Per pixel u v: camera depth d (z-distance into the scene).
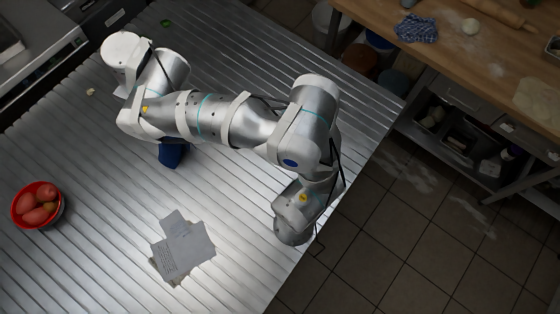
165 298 1.268
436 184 2.265
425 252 2.105
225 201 1.405
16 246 1.322
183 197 1.407
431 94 2.141
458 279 2.052
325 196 1.001
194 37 1.699
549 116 1.461
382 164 2.307
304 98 0.668
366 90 1.611
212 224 1.370
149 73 0.815
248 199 1.417
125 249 1.327
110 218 1.369
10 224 1.351
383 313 1.976
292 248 1.355
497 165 2.054
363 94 1.614
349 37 2.685
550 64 1.563
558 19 1.661
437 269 2.070
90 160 1.468
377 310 1.981
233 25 1.731
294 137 0.631
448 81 1.602
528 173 1.944
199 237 1.349
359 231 2.144
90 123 1.517
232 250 1.335
